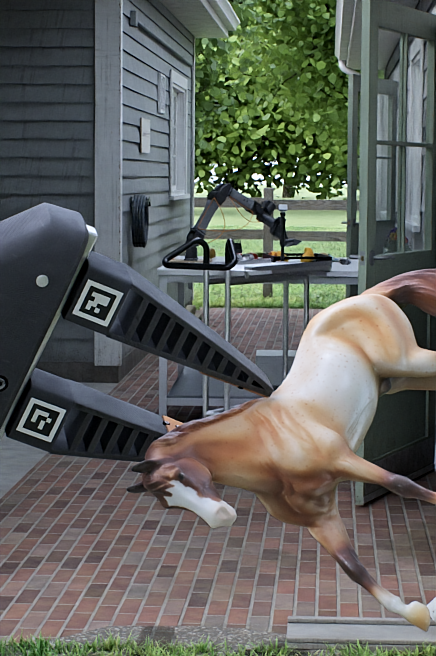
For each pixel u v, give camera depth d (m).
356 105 12.782
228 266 7.876
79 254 0.829
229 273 8.080
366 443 7.386
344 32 14.189
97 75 11.559
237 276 9.092
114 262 0.862
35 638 5.105
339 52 16.486
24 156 11.638
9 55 11.595
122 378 11.955
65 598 5.765
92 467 8.346
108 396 0.891
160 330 0.865
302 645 5.164
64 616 5.531
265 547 6.580
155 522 7.037
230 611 5.610
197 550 6.518
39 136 11.623
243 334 15.391
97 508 7.323
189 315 0.876
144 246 12.297
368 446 7.411
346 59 17.466
